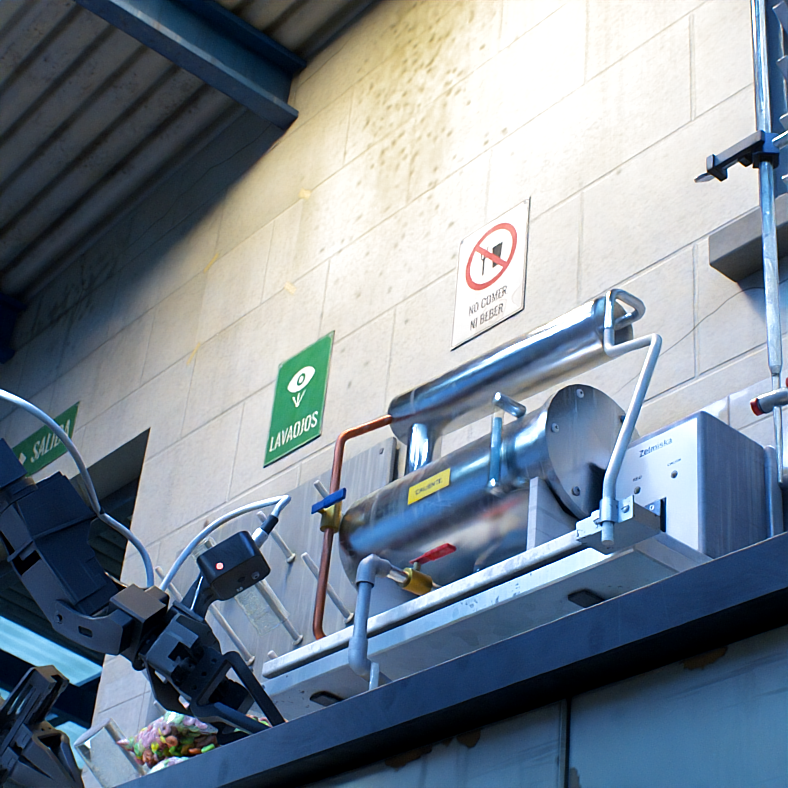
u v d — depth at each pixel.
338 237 2.739
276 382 2.689
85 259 3.688
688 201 2.026
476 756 0.861
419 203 2.568
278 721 1.155
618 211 2.135
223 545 1.235
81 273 3.669
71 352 3.507
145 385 3.116
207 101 3.289
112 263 3.539
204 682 1.157
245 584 1.258
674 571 1.461
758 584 0.728
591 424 1.734
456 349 2.303
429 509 1.808
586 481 1.692
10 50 3.197
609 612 0.797
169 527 2.779
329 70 3.062
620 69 2.275
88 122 3.356
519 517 1.727
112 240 3.601
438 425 1.983
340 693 1.772
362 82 2.924
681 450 1.628
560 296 2.157
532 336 1.854
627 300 1.744
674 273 1.987
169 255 3.299
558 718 0.824
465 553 1.795
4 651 5.070
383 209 2.655
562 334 1.813
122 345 3.294
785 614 0.734
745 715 0.728
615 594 1.509
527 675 0.825
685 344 1.915
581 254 2.160
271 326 2.796
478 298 2.310
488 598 1.564
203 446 2.807
